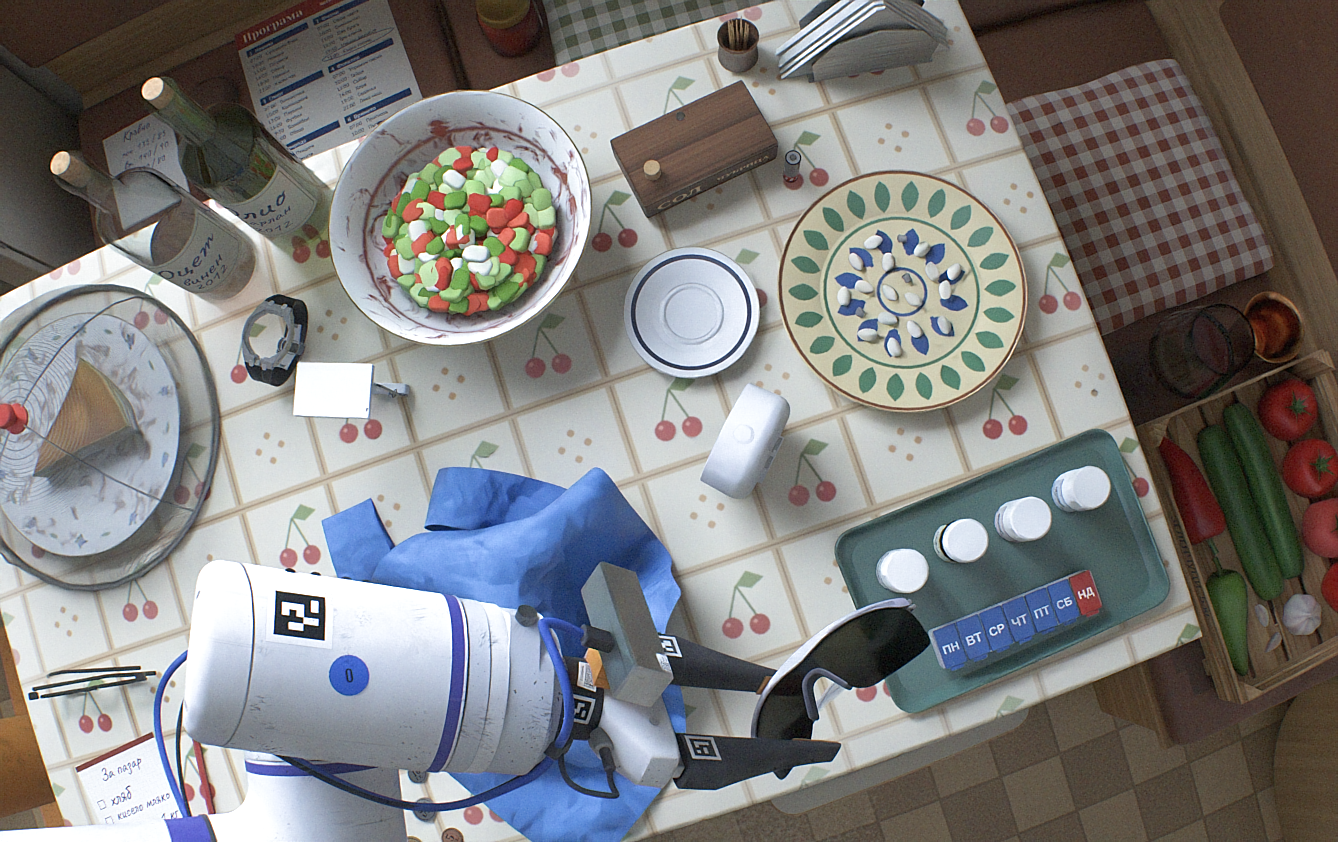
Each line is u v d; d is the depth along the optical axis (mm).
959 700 975
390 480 1002
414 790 972
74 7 1170
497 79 1355
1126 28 1353
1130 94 1309
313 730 545
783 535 993
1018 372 1005
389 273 996
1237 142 1373
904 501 994
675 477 999
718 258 1005
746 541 992
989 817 1688
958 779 1695
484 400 1009
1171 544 987
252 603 539
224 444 1008
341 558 976
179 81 1366
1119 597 979
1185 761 1690
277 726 537
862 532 985
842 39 970
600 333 1014
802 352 985
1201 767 1689
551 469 1001
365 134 1350
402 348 1015
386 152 972
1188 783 1686
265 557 996
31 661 988
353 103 1355
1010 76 1347
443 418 1008
